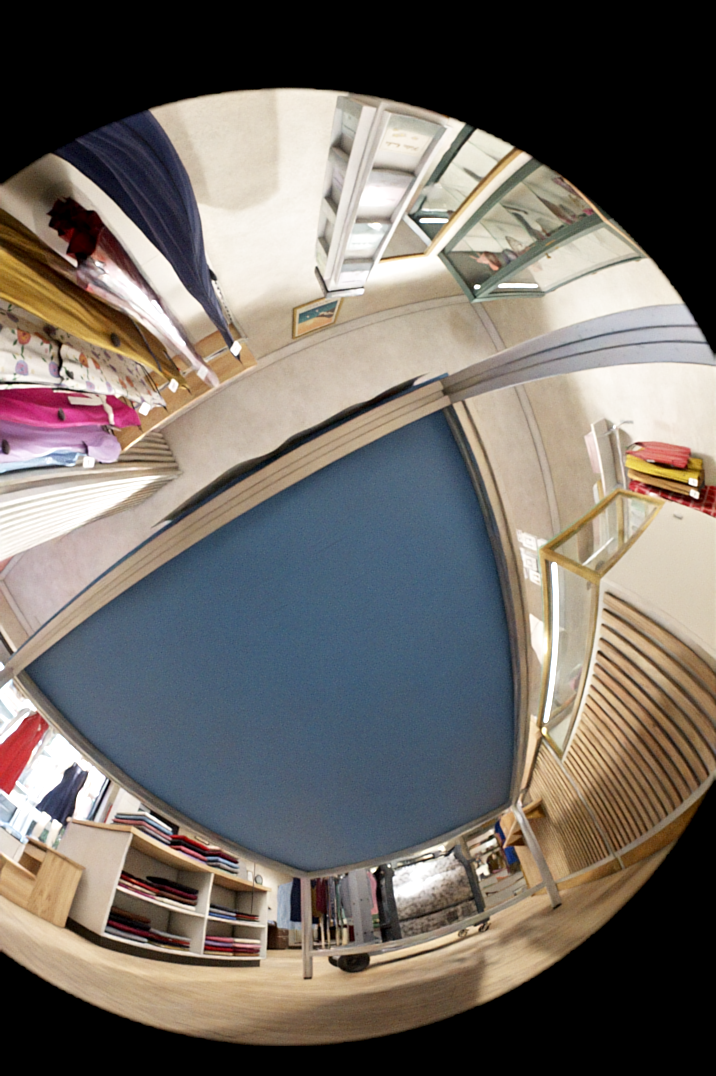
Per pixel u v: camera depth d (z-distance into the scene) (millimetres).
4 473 710
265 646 554
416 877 1080
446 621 538
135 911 720
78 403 699
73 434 851
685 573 193
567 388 1476
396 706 610
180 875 1204
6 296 142
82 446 899
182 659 568
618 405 994
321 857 989
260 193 410
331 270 710
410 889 995
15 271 129
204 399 2275
